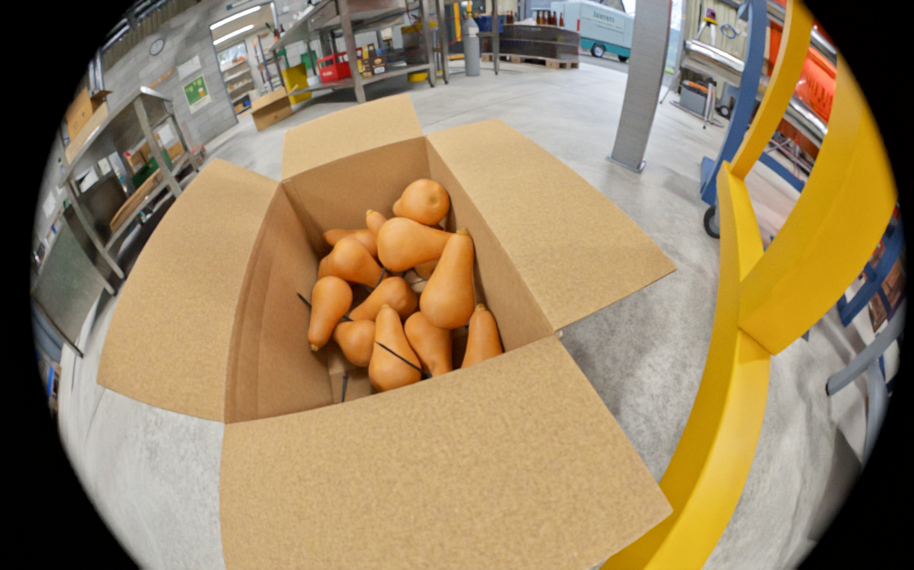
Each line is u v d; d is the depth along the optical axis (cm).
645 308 41.3
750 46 19.7
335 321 36.3
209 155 177.0
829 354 22.7
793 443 16.6
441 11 123.1
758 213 61.7
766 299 13.3
